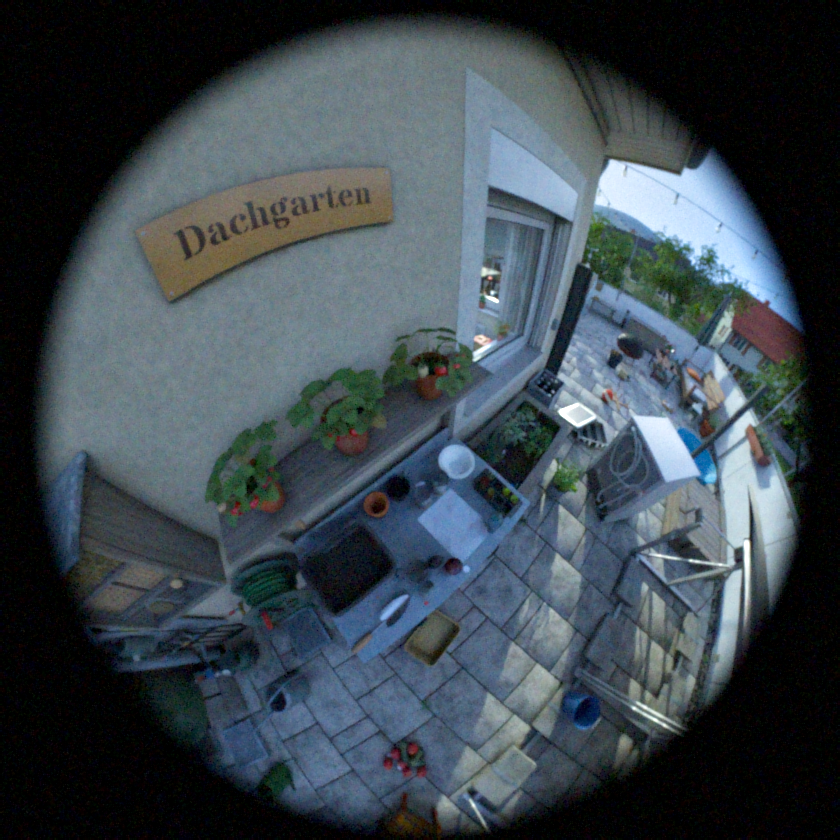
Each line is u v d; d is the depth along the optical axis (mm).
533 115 305
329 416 406
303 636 1097
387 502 902
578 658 906
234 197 168
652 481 1047
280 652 993
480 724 708
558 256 1143
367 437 576
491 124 298
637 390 2832
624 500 1327
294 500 489
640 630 881
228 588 639
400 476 987
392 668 1025
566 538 1573
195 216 144
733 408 1583
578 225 971
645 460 1128
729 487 1243
